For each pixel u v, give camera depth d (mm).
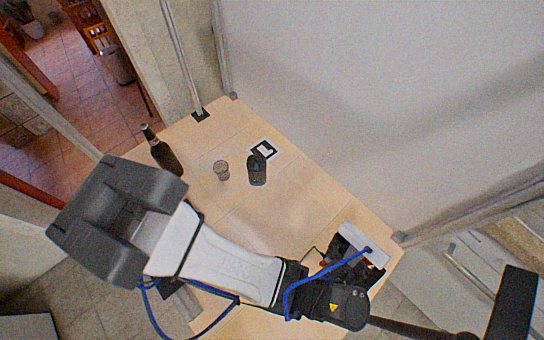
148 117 1773
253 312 473
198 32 862
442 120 317
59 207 1085
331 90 474
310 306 257
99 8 2033
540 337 414
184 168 688
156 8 679
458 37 236
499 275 488
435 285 746
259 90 715
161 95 944
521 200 253
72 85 2054
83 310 961
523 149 242
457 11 220
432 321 996
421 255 721
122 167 167
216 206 621
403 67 319
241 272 207
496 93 236
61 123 468
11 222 737
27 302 942
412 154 402
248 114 832
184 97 1052
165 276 159
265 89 683
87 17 2091
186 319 424
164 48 806
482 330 654
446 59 262
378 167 501
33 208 886
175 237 156
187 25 806
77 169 1456
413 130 371
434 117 325
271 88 654
